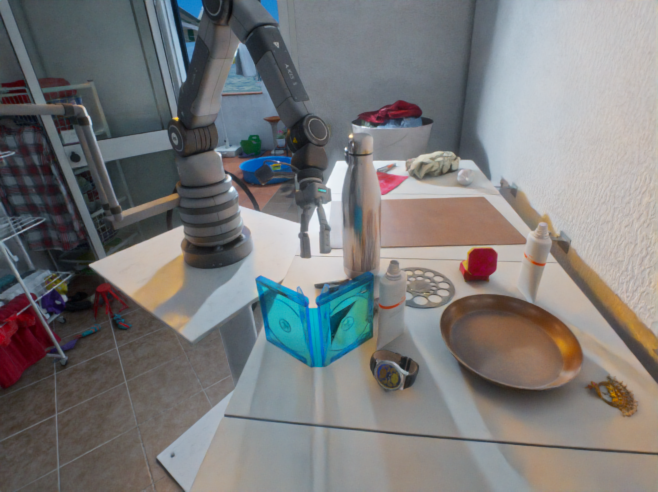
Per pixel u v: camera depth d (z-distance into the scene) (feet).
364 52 6.941
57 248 7.643
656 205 2.052
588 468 1.238
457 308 1.994
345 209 2.154
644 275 2.139
